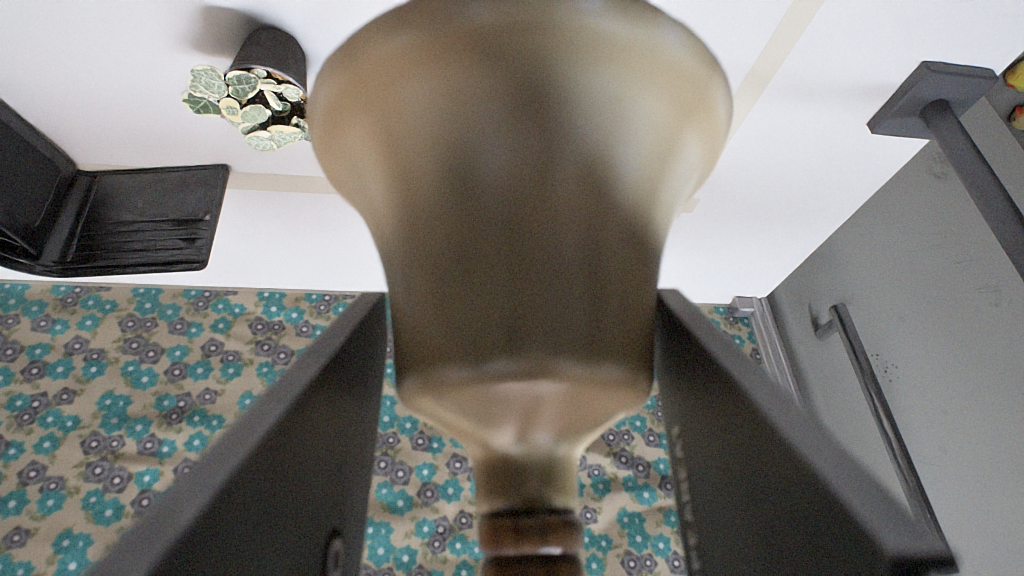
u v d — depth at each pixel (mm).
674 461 96
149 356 541
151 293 573
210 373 543
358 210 114
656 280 101
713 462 77
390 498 514
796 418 59
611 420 96
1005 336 926
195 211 424
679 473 92
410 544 497
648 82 90
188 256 405
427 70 88
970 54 412
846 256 957
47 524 458
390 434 543
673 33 89
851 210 557
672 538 540
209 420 521
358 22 358
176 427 513
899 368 855
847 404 806
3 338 526
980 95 429
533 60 85
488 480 92
